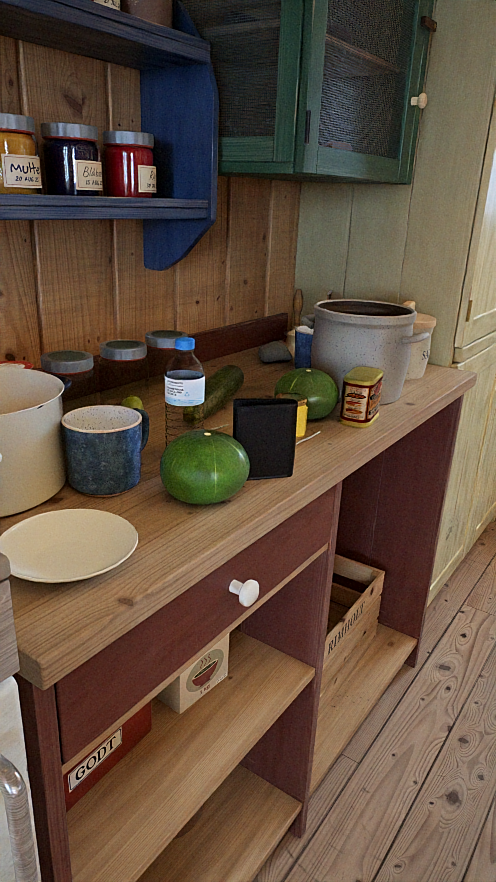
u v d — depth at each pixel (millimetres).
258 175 1204
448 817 1347
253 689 1072
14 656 411
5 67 922
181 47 971
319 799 1374
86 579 630
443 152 1408
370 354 1146
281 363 1471
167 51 953
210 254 1405
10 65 929
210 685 1063
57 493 803
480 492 2123
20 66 942
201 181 1106
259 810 1234
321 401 1057
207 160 1086
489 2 1279
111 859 790
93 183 946
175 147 1117
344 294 1644
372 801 1375
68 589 613
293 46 984
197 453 751
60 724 589
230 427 1055
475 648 1863
